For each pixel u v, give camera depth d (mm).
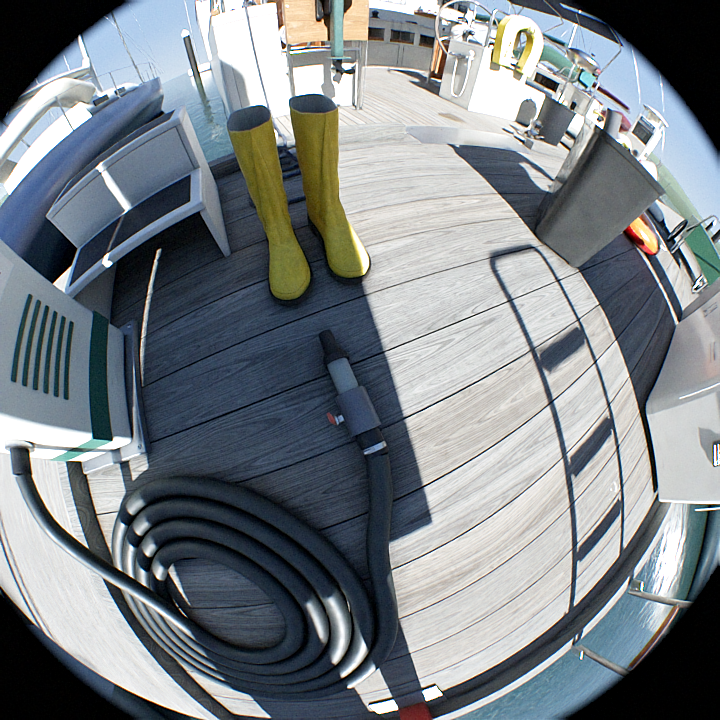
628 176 246
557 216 547
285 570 350
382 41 1524
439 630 318
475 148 910
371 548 369
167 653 215
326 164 409
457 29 757
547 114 946
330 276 595
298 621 306
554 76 928
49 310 241
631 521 347
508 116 1266
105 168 303
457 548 396
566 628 234
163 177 449
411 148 849
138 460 436
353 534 412
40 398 192
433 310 568
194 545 352
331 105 327
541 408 492
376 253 621
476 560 382
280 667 245
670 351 499
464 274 608
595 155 290
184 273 605
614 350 548
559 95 959
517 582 349
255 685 202
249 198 694
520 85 900
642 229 675
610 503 390
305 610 316
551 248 661
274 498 432
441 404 498
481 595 347
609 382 512
